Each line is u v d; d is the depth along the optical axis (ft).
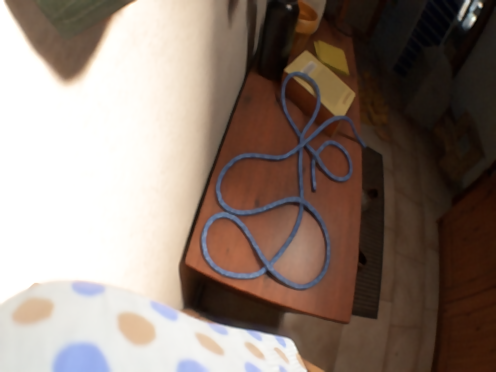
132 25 0.386
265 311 2.589
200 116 1.088
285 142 1.650
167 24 0.530
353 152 1.704
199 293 2.356
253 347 0.206
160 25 0.498
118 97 0.428
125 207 0.580
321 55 2.104
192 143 1.076
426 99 3.712
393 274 2.888
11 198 0.165
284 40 1.539
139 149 0.593
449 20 2.730
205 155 1.385
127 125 0.499
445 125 3.845
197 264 1.261
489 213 1.671
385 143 3.905
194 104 0.957
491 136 2.441
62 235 0.316
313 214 1.458
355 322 2.589
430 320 2.567
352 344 2.465
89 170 0.384
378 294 2.740
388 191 3.467
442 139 4.312
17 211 0.182
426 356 2.297
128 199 0.589
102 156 0.423
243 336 0.222
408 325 2.555
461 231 2.413
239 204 1.430
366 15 4.767
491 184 1.675
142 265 0.776
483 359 0.919
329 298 1.256
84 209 0.386
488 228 1.648
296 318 2.583
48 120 0.232
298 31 1.764
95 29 0.280
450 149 3.479
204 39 0.834
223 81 1.332
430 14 3.047
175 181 0.968
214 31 0.913
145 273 0.818
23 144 0.181
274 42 1.566
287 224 1.414
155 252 0.895
